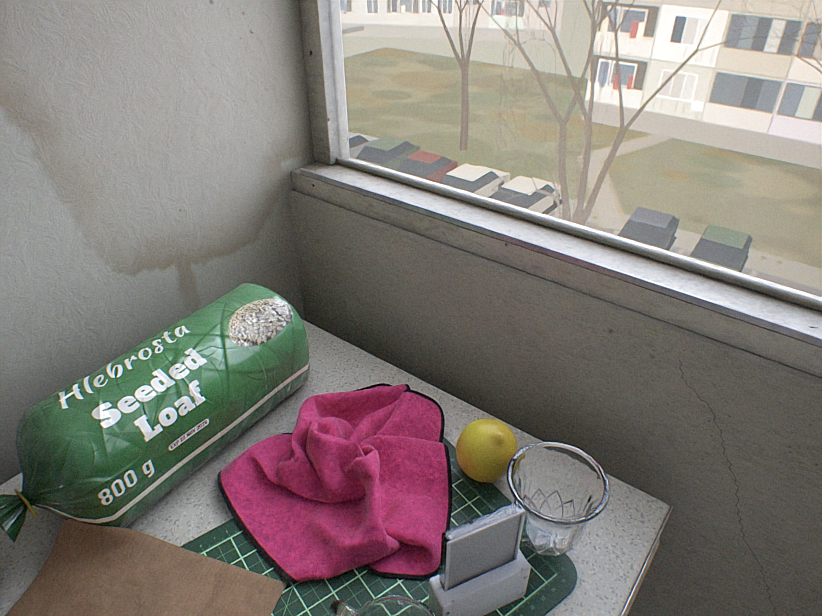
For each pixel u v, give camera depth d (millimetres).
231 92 675
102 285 630
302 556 509
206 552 516
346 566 492
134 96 585
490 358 711
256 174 749
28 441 482
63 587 490
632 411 615
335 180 745
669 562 685
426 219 679
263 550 515
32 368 598
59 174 553
